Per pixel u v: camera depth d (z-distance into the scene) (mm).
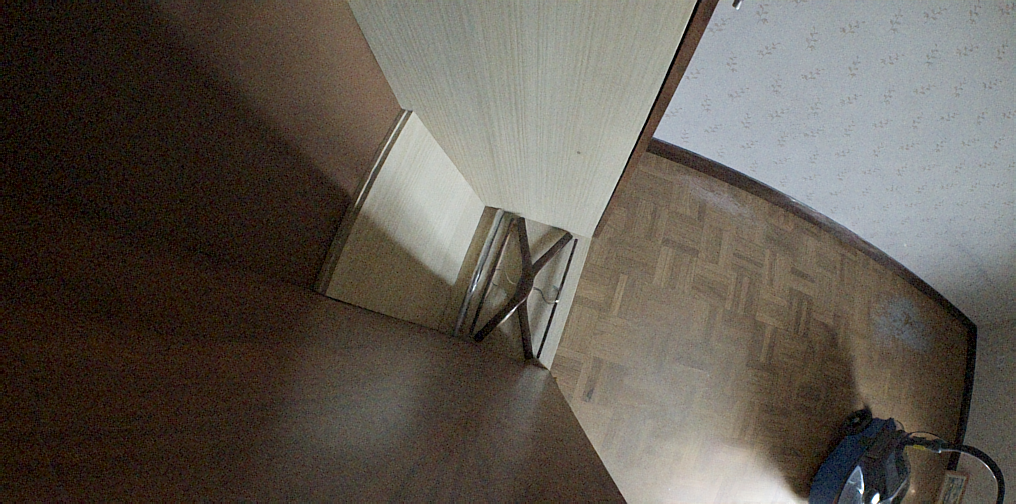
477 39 448
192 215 295
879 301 1156
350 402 139
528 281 1071
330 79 458
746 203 1278
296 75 384
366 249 694
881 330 1122
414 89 620
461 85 574
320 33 385
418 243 871
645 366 1144
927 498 817
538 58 458
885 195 841
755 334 1154
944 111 395
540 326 1079
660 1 295
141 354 62
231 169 339
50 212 63
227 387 86
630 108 499
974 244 621
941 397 983
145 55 145
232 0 215
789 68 672
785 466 1019
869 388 1062
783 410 1077
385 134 687
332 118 506
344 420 116
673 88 433
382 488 81
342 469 81
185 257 242
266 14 275
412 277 883
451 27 432
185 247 293
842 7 407
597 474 158
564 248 1134
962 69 252
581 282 1217
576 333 1177
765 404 1089
